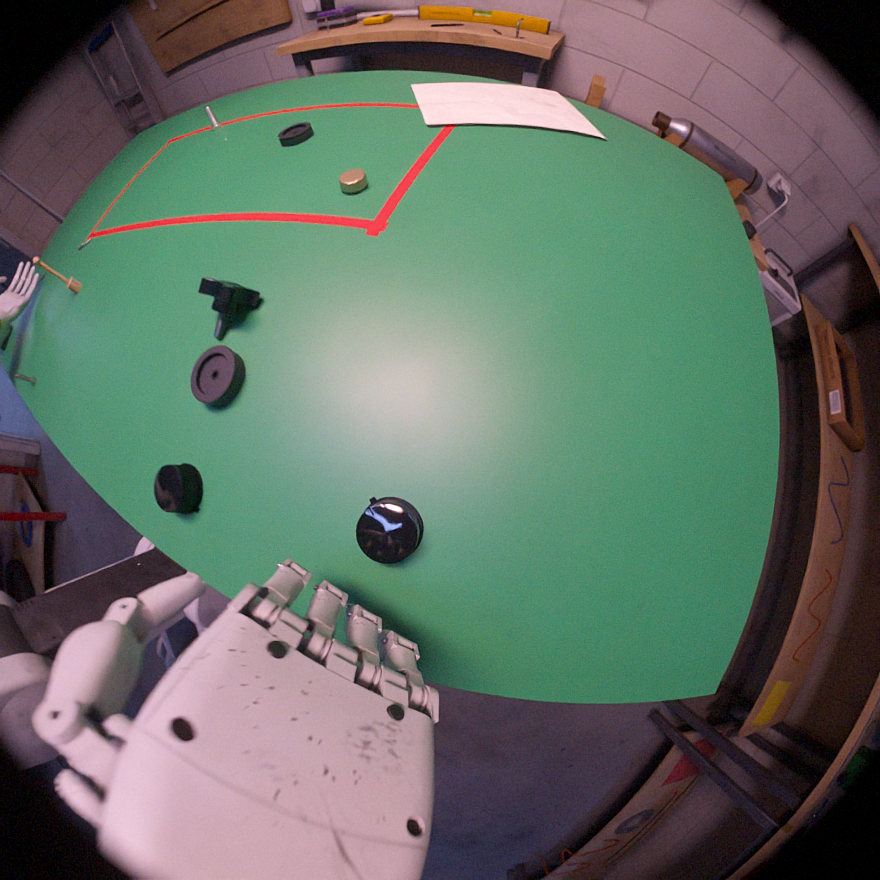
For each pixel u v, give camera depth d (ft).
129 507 0.634
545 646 0.607
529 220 0.794
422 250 0.765
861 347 1.727
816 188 1.006
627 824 1.638
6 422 3.194
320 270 0.753
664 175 0.901
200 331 0.724
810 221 1.424
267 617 0.249
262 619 0.243
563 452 0.682
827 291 1.960
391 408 0.692
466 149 0.860
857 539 1.493
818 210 1.204
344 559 0.637
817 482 2.537
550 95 1.005
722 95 0.965
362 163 0.840
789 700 1.321
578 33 1.119
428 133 0.881
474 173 0.831
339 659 0.247
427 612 0.621
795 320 2.894
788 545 2.808
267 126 0.933
